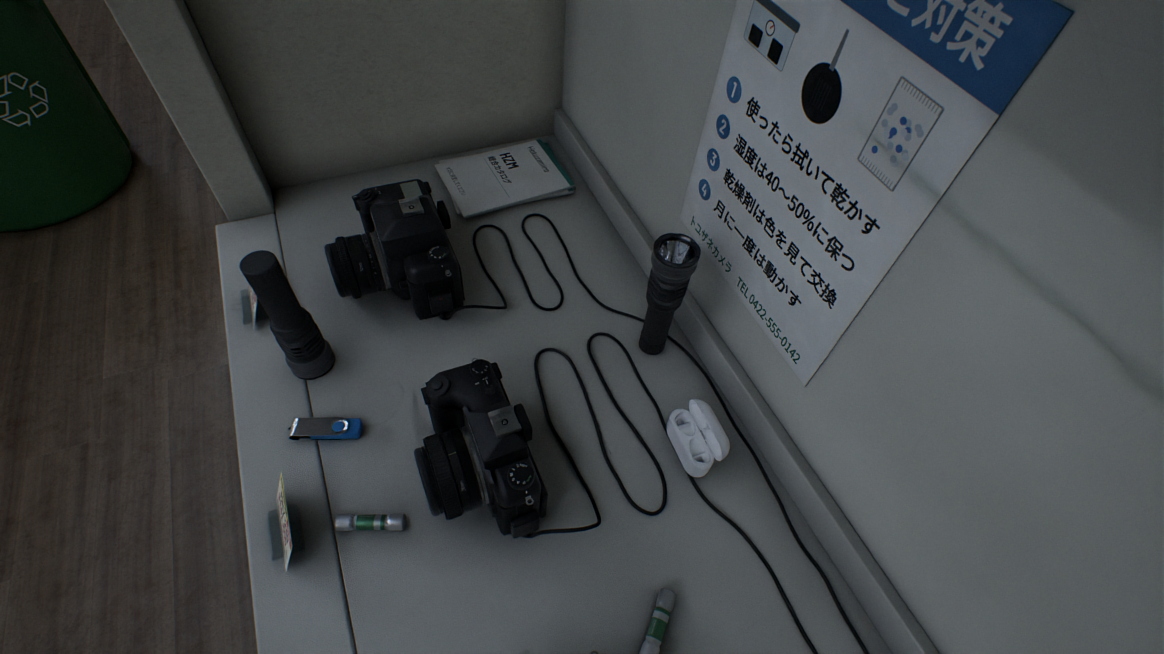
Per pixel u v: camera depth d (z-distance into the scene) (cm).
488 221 70.8
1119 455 27.0
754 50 41.4
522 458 44.4
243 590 127.5
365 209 61.1
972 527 36.0
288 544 43.9
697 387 58.6
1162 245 23.2
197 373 158.7
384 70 66.1
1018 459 31.8
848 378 42.4
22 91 162.0
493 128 77.7
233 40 57.9
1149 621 27.9
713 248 54.1
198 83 55.7
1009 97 26.8
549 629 44.5
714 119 48.2
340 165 72.8
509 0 65.8
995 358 31.3
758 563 48.6
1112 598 29.2
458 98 72.4
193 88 55.9
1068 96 24.7
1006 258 29.2
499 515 45.1
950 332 33.4
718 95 46.7
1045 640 33.5
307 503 48.9
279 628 43.3
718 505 51.3
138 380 156.2
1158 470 25.7
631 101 60.8
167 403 152.8
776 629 45.6
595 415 55.8
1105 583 29.3
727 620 45.8
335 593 44.9
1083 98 24.2
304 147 69.2
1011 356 30.4
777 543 49.7
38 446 143.5
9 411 148.4
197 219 193.1
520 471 43.2
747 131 44.7
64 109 173.9
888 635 44.8
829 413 45.6
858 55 33.6
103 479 139.8
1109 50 23.0
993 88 27.3
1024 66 25.8
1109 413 26.8
